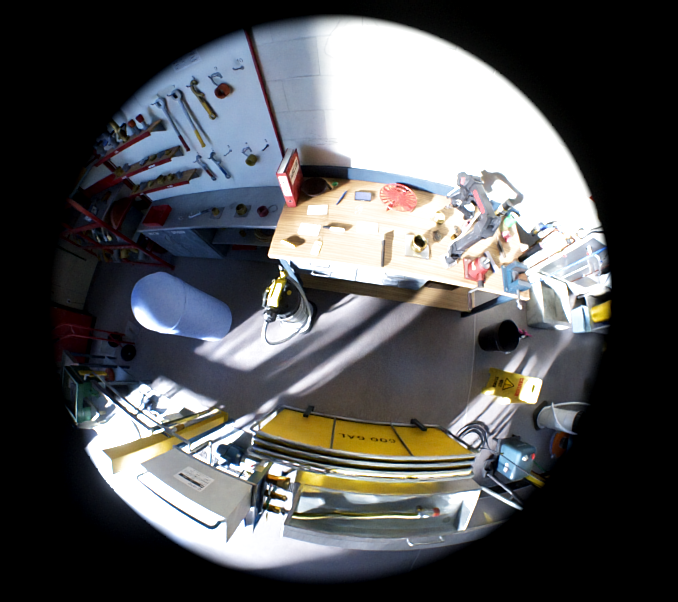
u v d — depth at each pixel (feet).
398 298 5.753
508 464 3.620
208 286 7.076
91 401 3.378
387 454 3.323
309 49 1.572
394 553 3.787
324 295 6.627
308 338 6.305
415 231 3.748
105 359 5.891
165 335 6.702
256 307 6.697
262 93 2.290
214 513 1.772
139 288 3.357
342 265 3.776
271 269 7.021
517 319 5.807
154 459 2.328
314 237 3.856
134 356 6.486
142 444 2.510
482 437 4.867
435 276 3.476
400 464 3.057
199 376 6.191
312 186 4.224
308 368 6.062
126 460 1.937
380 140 3.107
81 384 3.135
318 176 4.293
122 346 6.313
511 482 4.048
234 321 6.628
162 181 4.072
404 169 3.661
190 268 7.388
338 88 2.207
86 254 7.181
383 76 1.870
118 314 7.232
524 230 3.954
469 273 3.390
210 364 6.285
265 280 6.929
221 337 6.394
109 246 5.494
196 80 1.830
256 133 3.164
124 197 5.079
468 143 2.538
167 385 6.153
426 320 6.157
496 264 3.439
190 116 2.556
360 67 1.794
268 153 3.700
